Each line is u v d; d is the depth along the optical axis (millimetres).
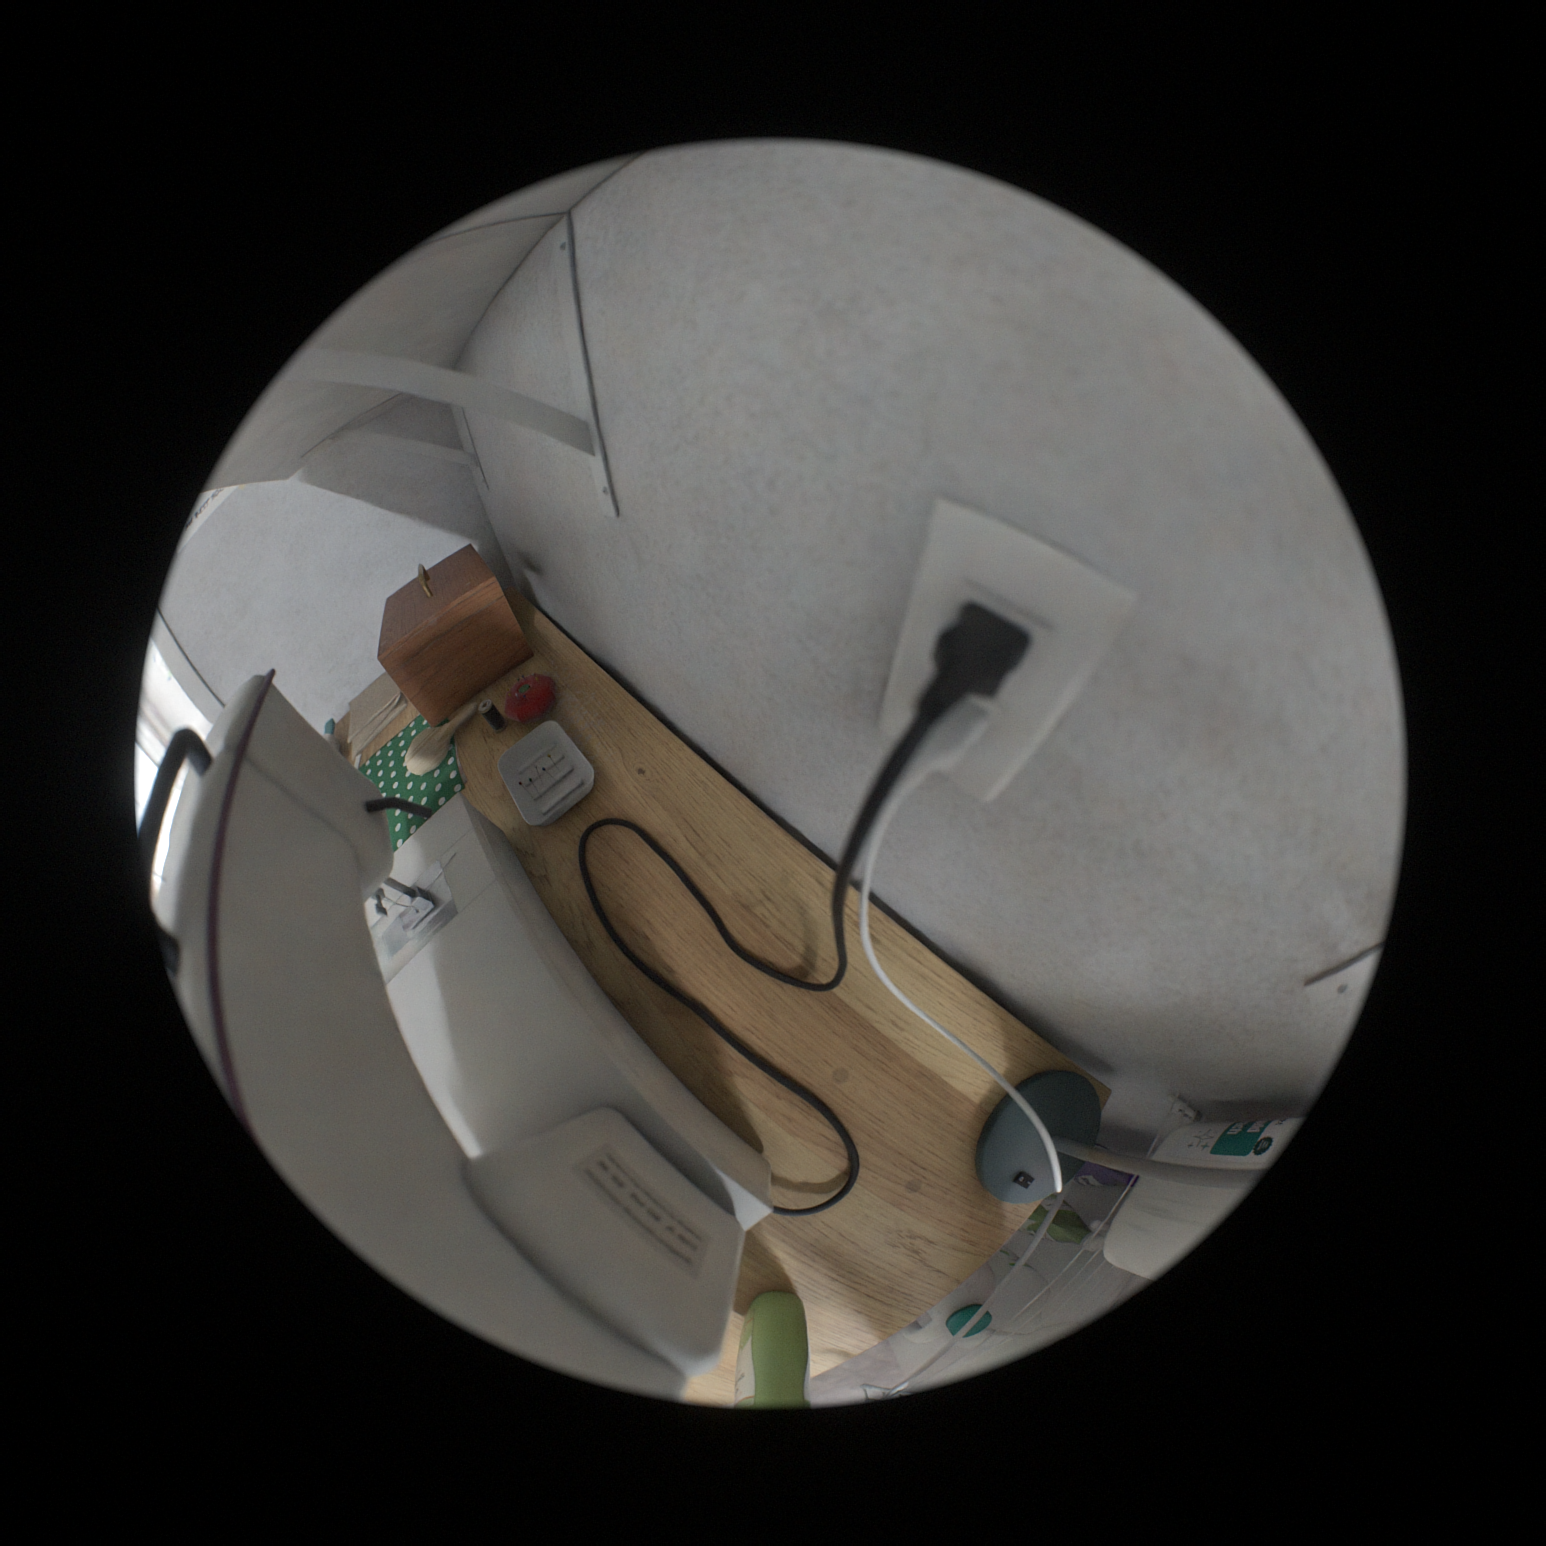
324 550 308
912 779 121
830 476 118
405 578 494
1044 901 174
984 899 216
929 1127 203
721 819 360
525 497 345
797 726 255
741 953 286
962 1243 129
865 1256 135
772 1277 126
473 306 94
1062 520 74
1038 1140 166
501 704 459
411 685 378
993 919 221
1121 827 114
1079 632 87
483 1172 54
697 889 318
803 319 70
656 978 274
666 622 295
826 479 120
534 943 219
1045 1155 155
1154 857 105
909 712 166
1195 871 90
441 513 475
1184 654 66
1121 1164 87
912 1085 225
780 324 76
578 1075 168
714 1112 219
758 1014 264
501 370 183
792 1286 119
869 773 228
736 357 96
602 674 479
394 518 400
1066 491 67
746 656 244
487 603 406
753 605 204
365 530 363
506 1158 67
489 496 466
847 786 257
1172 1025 123
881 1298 101
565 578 418
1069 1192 262
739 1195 131
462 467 445
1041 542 80
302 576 292
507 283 84
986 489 84
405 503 400
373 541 391
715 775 387
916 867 255
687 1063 241
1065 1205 191
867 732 206
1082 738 111
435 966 195
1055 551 78
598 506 246
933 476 93
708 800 371
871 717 195
